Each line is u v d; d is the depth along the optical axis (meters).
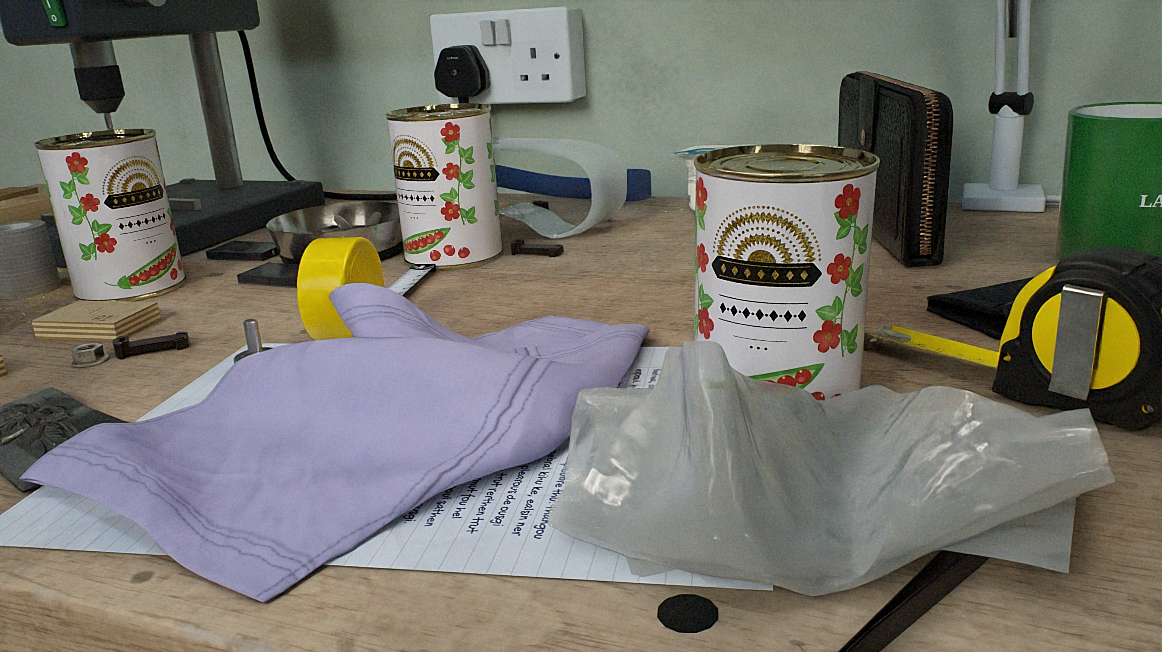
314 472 0.366
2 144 1.231
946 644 0.260
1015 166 0.739
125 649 0.303
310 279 0.496
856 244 0.368
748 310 0.373
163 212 0.646
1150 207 0.535
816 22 0.802
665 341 0.502
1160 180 0.529
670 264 0.644
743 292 0.372
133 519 0.330
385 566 0.312
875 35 0.788
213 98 0.871
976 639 0.262
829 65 0.809
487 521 0.336
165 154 1.130
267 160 1.075
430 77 0.960
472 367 0.392
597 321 0.539
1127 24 0.718
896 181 0.597
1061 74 0.746
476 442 0.367
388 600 0.296
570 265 0.657
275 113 1.048
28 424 0.431
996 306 0.474
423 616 0.287
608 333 0.482
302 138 1.046
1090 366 0.364
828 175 0.350
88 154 0.601
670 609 0.282
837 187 0.353
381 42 0.967
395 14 0.951
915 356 0.460
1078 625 0.265
